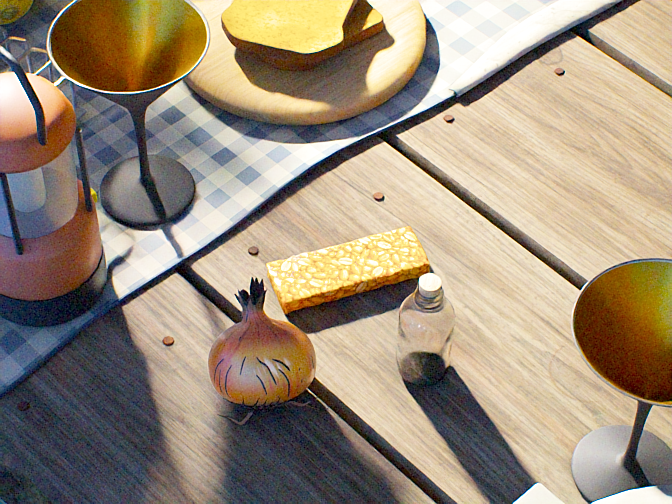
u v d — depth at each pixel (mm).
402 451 1120
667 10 1422
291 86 1326
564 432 1133
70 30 1164
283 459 1115
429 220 1259
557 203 1272
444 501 1101
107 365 1165
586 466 1106
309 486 1101
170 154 1300
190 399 1146
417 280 1220
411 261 1214
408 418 1138
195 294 1208
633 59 1381
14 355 1168
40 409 1139
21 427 1129
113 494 1095
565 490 1102
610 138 1320
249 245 1240
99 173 1285
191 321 1191
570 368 1169
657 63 1378
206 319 1193
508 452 1121
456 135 1320
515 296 1211
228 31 1332
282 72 1336
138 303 1201
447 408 1145
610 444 1115
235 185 1278
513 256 1237
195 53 1153
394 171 1293
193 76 1335
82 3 1171
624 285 1020
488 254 1238
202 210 1261
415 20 1380
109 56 1187
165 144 1307
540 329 1191
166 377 1158
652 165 1300
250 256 1233
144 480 1103
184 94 1345
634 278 1021
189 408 1141
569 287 1217
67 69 1138
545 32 1391
